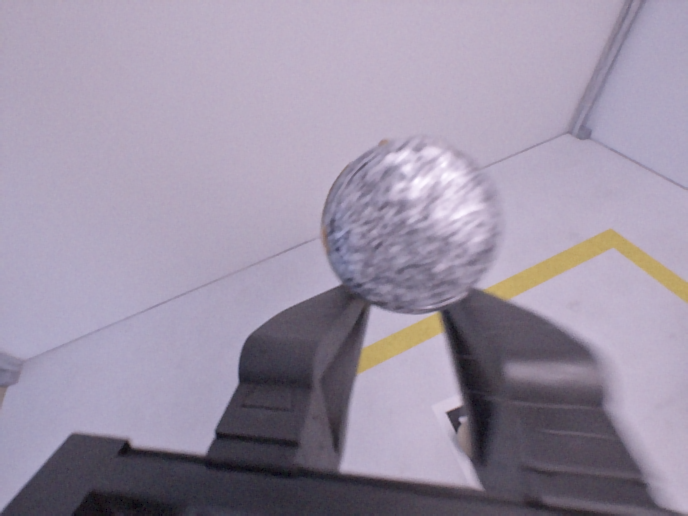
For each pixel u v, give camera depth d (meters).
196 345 0.506
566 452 0.055
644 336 0.411
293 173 0.486
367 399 0.416
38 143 0.335
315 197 0.538
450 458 0.363
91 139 0.351
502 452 0.069
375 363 0.443
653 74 0.524
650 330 0.414
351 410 0.411
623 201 0.549
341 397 0.101
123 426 0.445
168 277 0.535
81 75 0.310
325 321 0.087
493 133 0.599
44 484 0.061
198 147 0.403
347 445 0.387
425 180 0.076
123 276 0.497
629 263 0.477
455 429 0.380
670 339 0.404
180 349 0.507
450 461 0.361
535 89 0.561
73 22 0.283
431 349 0.444
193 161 0.413
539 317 0.081
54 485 0.061
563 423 0.059
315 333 0.079
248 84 0.374
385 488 0.057
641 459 0.053
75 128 0.339
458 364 0.104
